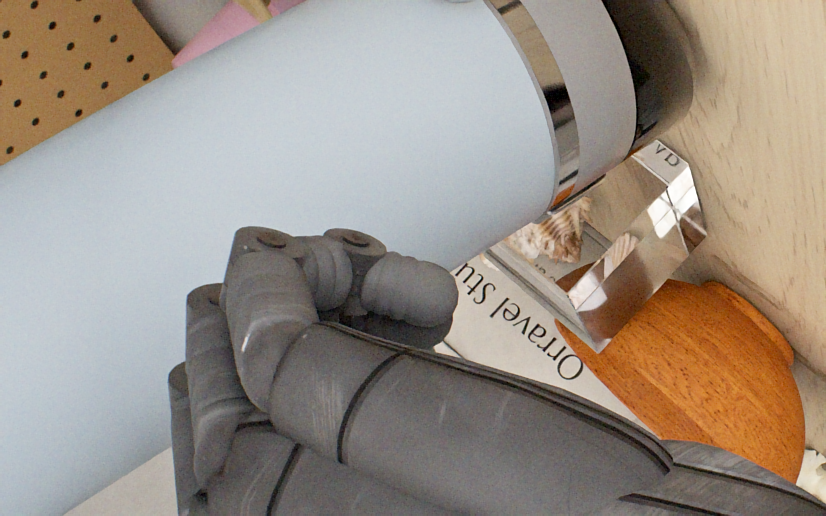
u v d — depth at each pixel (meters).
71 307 0.299
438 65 0.350
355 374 0.183
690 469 0.181
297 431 0.184
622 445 0.179
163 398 0.317
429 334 0.244
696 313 0.562
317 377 0.182
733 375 0.549
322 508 0.182
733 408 0.544
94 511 1.198
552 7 0.368
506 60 0.359
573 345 0.630
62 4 0.840
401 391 0.181
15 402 0.291
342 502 0.182
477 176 0.357
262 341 0.188
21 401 0.292
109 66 0.904
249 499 0.185
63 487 0.308
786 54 0.365
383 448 0.180
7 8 0.804
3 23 0.808
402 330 0.243
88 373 0.301
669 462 0.182
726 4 0.367
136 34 0.908
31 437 0.295
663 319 0.555
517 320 0.709
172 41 0.966
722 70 0.407
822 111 0.377
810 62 0.358
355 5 0.356
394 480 0.181
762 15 0.356
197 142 0.323
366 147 0.338
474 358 0.704
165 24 0.951
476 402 0.181
